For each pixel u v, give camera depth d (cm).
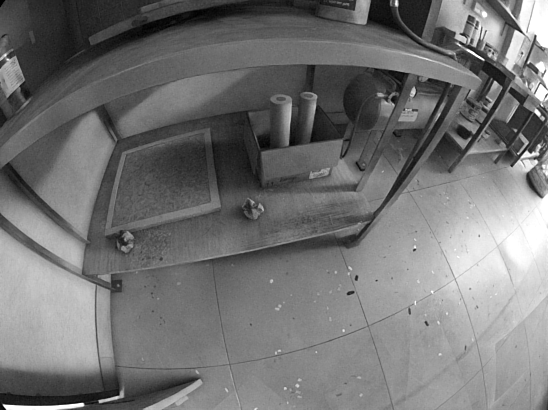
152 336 64.4
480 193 112.4
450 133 113.2
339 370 61.3
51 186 47.1
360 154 124.5
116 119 92.8
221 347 65.4
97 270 57.6
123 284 74.9
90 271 56.9
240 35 18.7
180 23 31.5
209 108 109.3
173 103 99.4
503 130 153.2
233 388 56.6
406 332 67.9
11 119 17.6
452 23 75.5
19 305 21.1
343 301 76.7
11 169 25.5
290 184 82.1
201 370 59.5
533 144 129.0
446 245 90.2
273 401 54.4
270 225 71.7
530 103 66.1
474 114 122.3
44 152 42.7
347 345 66.8
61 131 52.0
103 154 86.0
